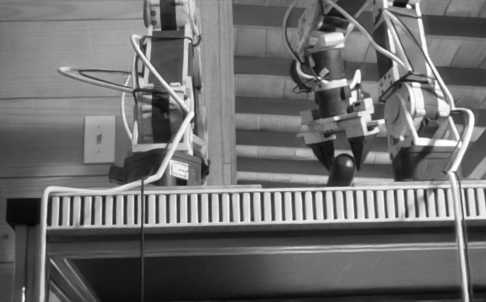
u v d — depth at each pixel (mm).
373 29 4390
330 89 1633
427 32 4400
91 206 1085
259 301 1733
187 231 1108
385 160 6624
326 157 1685
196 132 1618
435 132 1319
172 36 1416
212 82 2141
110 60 2166
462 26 4420
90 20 2199
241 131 6098
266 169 6652
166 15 1432
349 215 1103
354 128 1615
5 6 2194
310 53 1646
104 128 2107
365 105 1620
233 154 2135
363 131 1602
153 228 1086
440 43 4731
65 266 1296
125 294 1625
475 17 4438
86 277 1457
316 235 1135
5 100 2122
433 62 4960
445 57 4893
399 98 1321
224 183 2068
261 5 4399
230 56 2210
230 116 2163
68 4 2204
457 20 4428
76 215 1077
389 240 1139
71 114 2120
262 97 5536
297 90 5410
